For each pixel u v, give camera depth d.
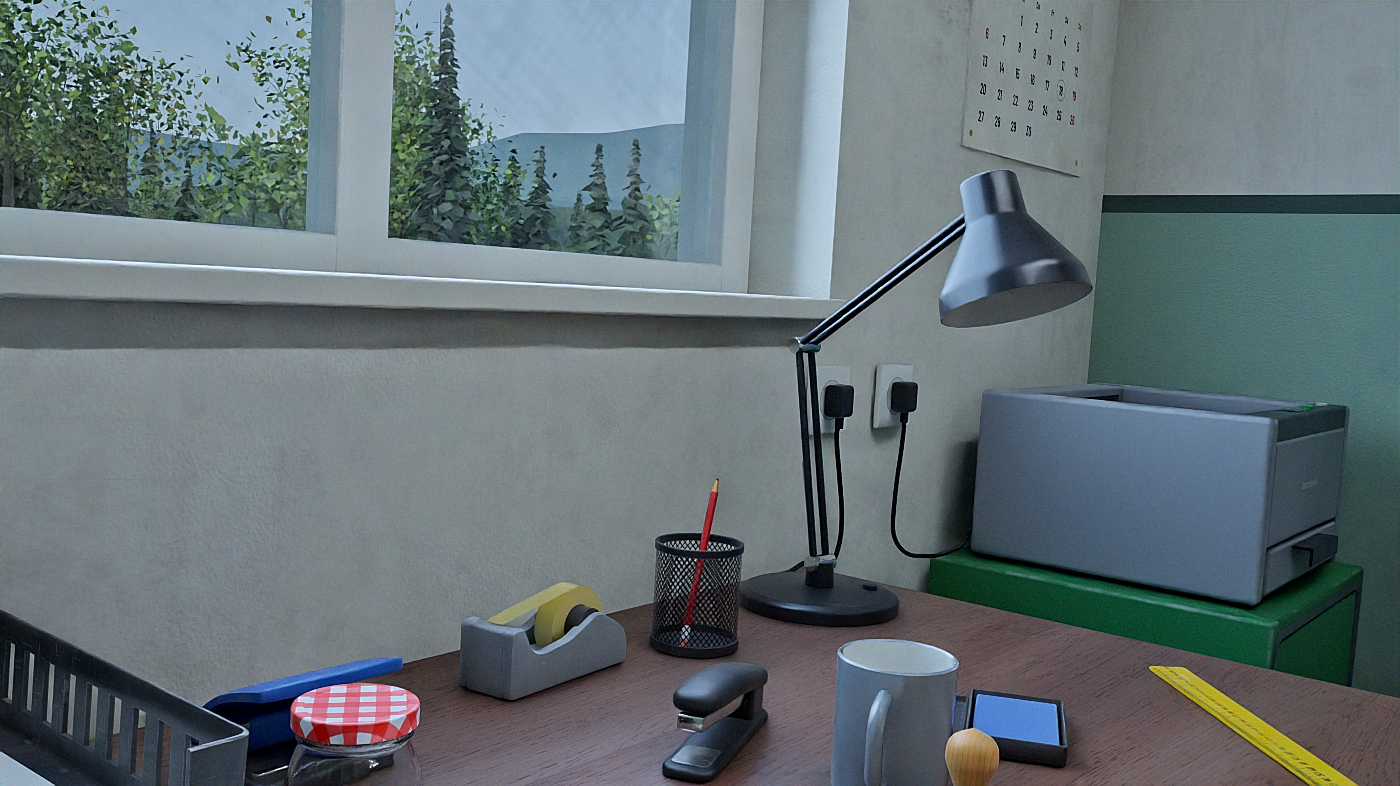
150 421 0.881
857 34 1.530
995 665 1.141
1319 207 1.960
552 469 1.196
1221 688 1.109
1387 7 1.892
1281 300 2.000
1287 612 1.541
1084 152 2.099
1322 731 1.008
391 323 1.034
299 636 0.995
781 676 1.073
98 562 0.862
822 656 1.139
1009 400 1.725
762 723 0.944
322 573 1.005
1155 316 2.128
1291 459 1.591
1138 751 0.938
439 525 1.095
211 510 0.925
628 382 1.268
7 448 0.809
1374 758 0.952
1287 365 1.998
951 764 0.734
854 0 1.518
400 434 1.052
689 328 1.335
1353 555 1.946
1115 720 1.006
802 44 1.553
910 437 1.733
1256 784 0.885
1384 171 1.902
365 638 1.045
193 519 0.914
